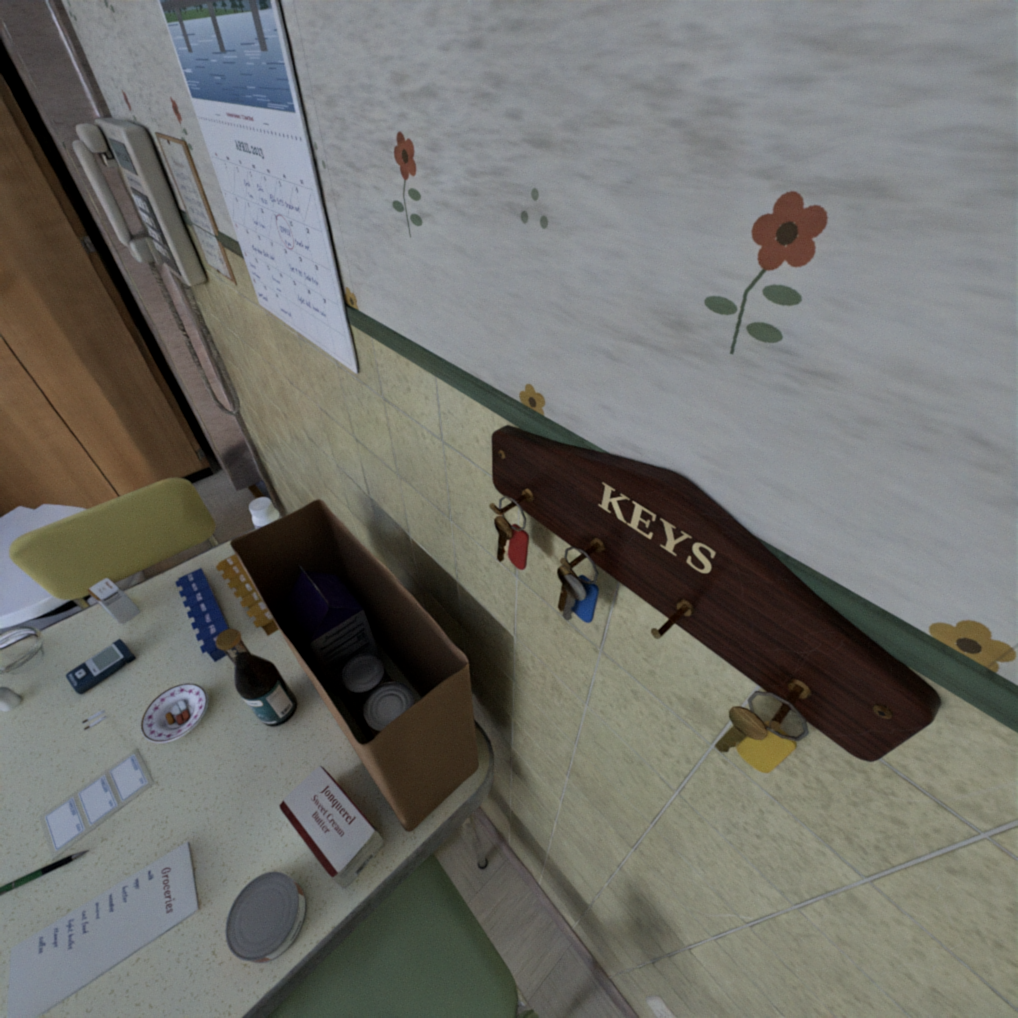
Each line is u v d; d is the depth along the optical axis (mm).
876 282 167
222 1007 564
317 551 776
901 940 308
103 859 668
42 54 1324
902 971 321
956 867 251
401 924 835
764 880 397
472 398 390
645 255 226
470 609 631
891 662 220
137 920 616
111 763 759
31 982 574
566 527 352
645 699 406
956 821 239
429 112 286
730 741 290
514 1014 765
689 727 377
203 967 589
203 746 778
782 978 453
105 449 2005
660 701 392
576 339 282
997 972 263
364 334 489
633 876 634
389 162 336
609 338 264
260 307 712
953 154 141
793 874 363
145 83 641
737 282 201
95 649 905
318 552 779
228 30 406
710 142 185
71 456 1938
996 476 167
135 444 2070
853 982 369
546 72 221
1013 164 133
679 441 260
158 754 769
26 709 821
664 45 182
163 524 1206
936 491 182
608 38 195
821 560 230
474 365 372
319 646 735
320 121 376
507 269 298
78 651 902
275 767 755
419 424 491
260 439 1231
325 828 635
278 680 752
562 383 308
